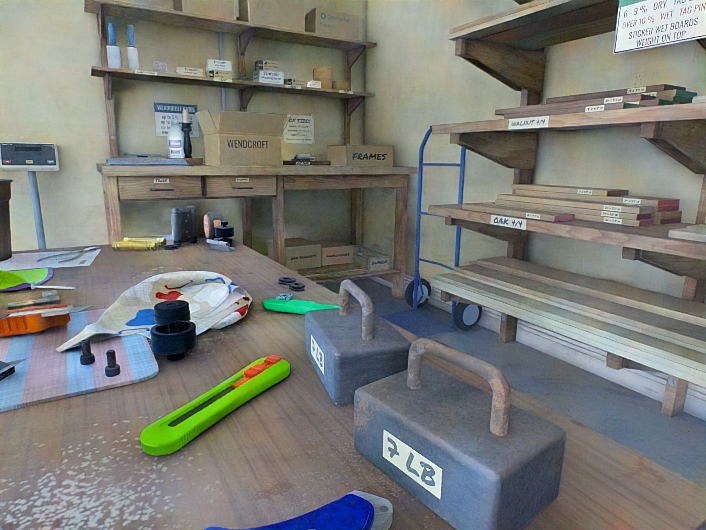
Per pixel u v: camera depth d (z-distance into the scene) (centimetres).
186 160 252.1
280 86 288.9
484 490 24.0
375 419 30.7
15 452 32.7
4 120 247.9
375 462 31.3
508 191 244.0
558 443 27.1
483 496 24.1
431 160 294.8
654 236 131.7
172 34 280.2
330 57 334.3
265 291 72.9
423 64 292.3
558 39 189.6
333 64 336.6
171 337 45.6
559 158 216.2
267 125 245.8
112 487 29.4
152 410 38.3
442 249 294.3
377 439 30.8
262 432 35.5
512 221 172.4
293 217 344.6
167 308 45.9
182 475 30.6
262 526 24.4
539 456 25.8
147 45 274.7
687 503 28.7
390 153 295.2
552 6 149.6
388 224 344.0
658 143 139.0
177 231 106.9
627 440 159.3
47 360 46.5
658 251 129.3
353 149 283.2
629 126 175.2
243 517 27.1
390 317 278.2
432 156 293.6
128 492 29.0
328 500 28.5
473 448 25.7
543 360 222.4
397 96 318.9
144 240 106.9
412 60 301.2
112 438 34.5
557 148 216.6
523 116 166.8
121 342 51.2
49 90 255.2
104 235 283.1
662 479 30.8
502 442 26.3
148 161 232.6
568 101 181.9
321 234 359.4
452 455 25.6
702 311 150.7
